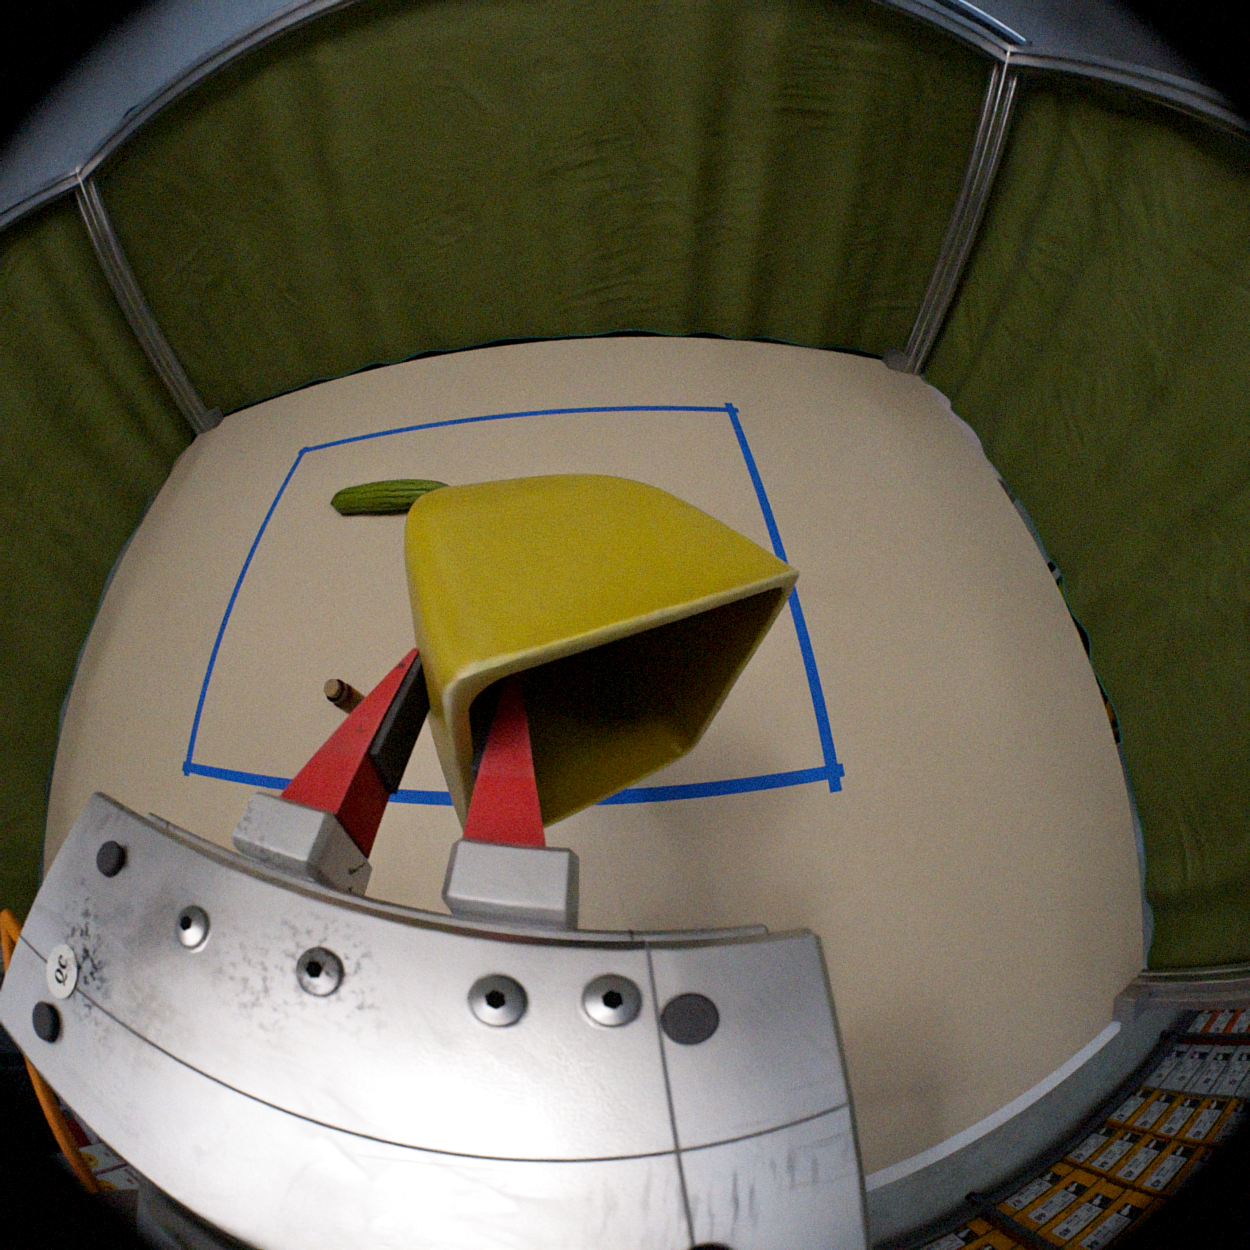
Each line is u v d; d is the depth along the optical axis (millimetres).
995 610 434
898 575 453
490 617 70
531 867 56
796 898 298
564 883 55
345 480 524
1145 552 297
